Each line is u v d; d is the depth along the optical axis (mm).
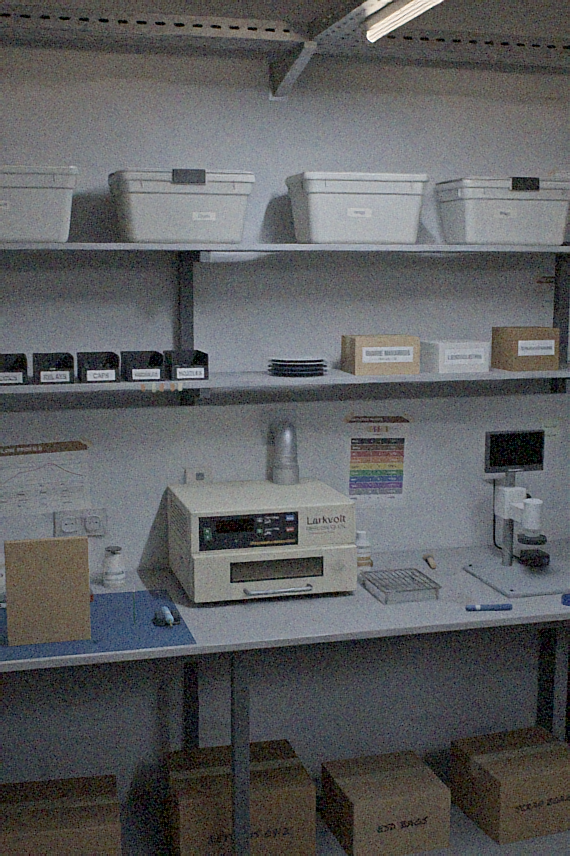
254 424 3342
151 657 2619
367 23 2692
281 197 3340
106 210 3209
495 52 3114
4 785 3069
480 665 3761
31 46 3089
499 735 3445
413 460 3498
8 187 2808
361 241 3097
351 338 3223
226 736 3552
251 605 2965
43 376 2944
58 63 3114
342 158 3373
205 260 2956
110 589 3113
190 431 3293
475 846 3160
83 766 3440
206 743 3538
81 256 3210
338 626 2790
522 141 3520
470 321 3564
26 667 2543
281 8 3257
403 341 3212
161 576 3244
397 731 3714
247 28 2932
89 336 3250
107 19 2836
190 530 2920
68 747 3418
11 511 3185
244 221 3007
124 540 3289
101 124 3170
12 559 2607
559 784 3208
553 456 3629
